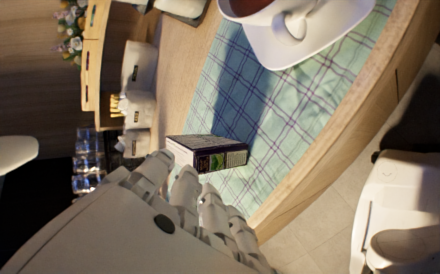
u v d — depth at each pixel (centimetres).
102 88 86.5
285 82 17.1
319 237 98.1
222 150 19.3
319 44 12.4
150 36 57.0
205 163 18.2
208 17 26.8
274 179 19.3
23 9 31.6
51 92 67.4
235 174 24.3
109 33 68.9
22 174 59.2
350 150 43.5
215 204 9.6
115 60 80.7
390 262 22.5
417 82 51.9
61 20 48.9
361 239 52.0
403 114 59.8
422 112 52.2
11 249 33.7
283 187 18.5
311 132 15.5
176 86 37.9
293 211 63.2
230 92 23.8
